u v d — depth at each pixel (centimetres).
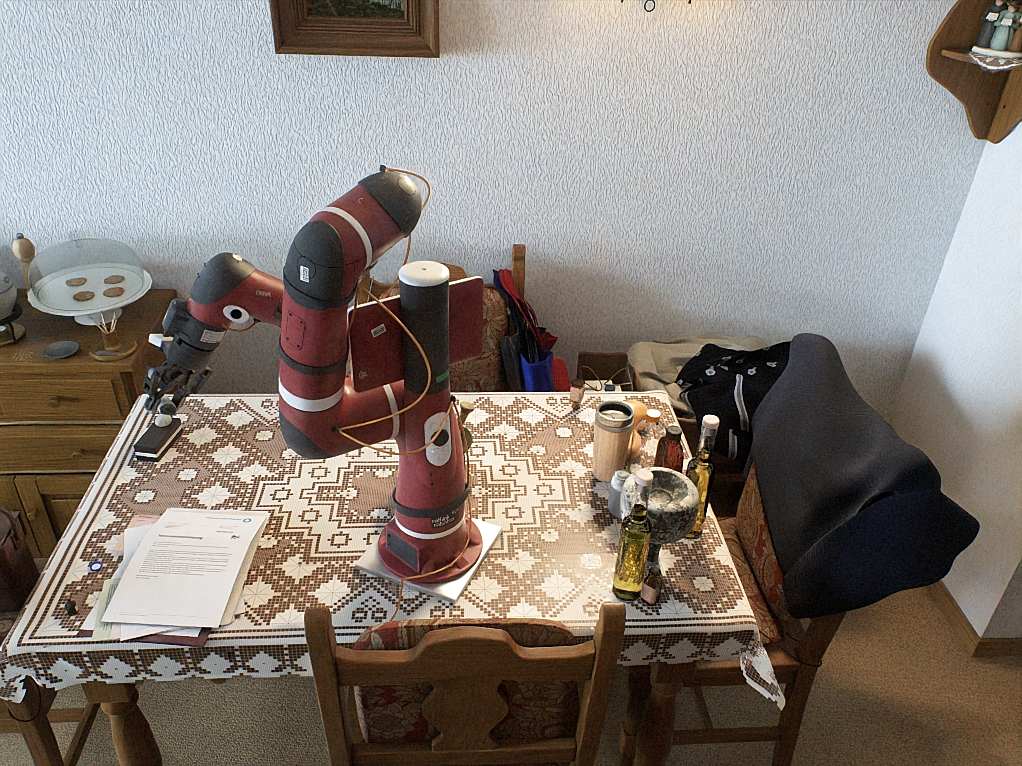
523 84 223.8
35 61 213.4
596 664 134.0
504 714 145.1
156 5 208.1
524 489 187.3
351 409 145.4
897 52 225.7
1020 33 213.8
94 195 233.0
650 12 216.1
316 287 118.0
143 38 212.0
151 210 236.3
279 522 175.7
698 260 255.7
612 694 232.3
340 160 231.9
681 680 172.4
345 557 168.0
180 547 164.0
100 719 220.9
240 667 153.6
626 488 159.3
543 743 154.2
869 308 268.9
